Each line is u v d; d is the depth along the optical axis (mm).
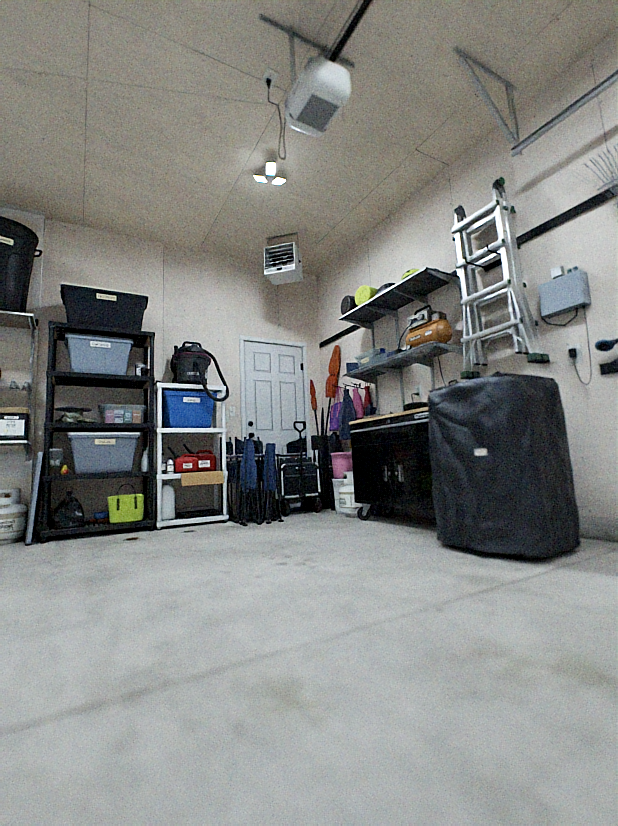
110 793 706
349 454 4474
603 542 2452
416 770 731
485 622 1373
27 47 2456
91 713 950
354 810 652
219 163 3522
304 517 4279
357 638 1300
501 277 3192
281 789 702
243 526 3838
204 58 2593
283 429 5184
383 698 963
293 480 4510
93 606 1721
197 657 1217
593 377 2595
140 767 768
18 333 3862
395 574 2005
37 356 3949
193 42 2489
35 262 4013
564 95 2785
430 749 783
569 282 2648
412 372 4031
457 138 3359
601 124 2577
